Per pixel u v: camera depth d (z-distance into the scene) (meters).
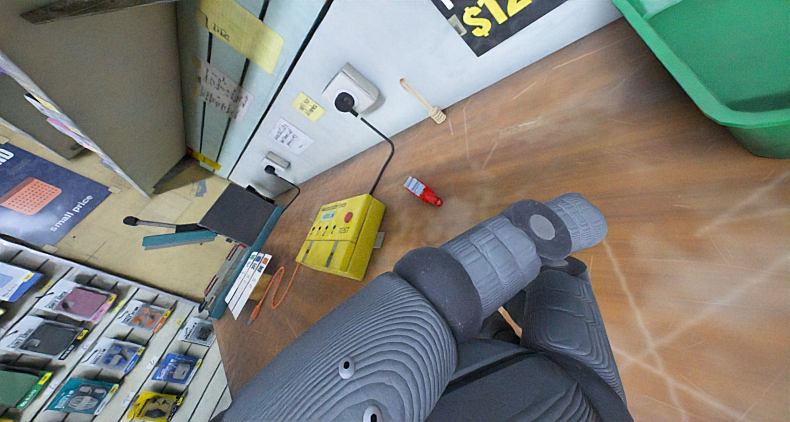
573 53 0.284
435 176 0.346
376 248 0.352
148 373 0.989
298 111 0.610
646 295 0.135
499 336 0.100
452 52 0.355
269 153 0.859
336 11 0.365
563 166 0.214
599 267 0.157
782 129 0.111
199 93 0.693
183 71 0.630
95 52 0.371
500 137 0.294
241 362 0.467
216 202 0.844
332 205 0.468
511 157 0.263
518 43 0.316
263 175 1.121
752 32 0.165
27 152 0.989
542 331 0.050
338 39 0.403
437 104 0.442
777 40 0.153
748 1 0.178
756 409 0.097
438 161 0.362
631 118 0.195
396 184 0.417
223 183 1.379
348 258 0.327
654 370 0.120
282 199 1.137
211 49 0.541
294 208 0.861
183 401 1.022
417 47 0.367
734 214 0.129
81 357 0.906
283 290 0.515
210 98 0.695
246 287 0.636
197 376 1.069
